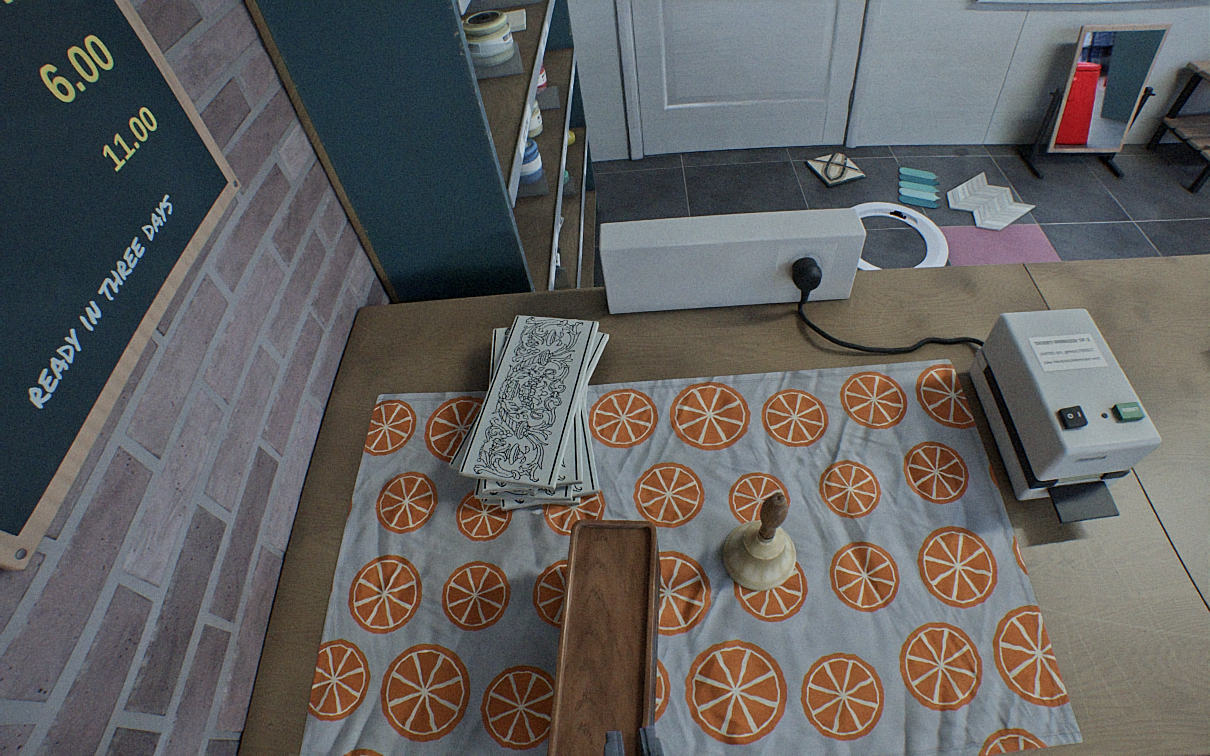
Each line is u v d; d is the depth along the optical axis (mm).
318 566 691
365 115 793
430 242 985
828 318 854
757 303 879
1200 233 2155
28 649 370
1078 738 490
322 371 846
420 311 945
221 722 543
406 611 649
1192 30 2136
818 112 2564
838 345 823
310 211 827
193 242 559
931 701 533
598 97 2521
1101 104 2237
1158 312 795
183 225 542
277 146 746
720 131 2656
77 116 416
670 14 2234
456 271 1039
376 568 685
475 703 581
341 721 574
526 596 651
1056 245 2187
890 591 610
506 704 579
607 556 555
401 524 719
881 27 2230
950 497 666
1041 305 828
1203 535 590
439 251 1002
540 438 721
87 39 424
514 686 590
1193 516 605
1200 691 500
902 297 865
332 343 881
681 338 858
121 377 459
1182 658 518
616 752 361
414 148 841
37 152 383
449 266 1029
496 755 547
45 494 378
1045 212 2313
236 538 620
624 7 2193
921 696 538
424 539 704
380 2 668
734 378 806
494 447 719
